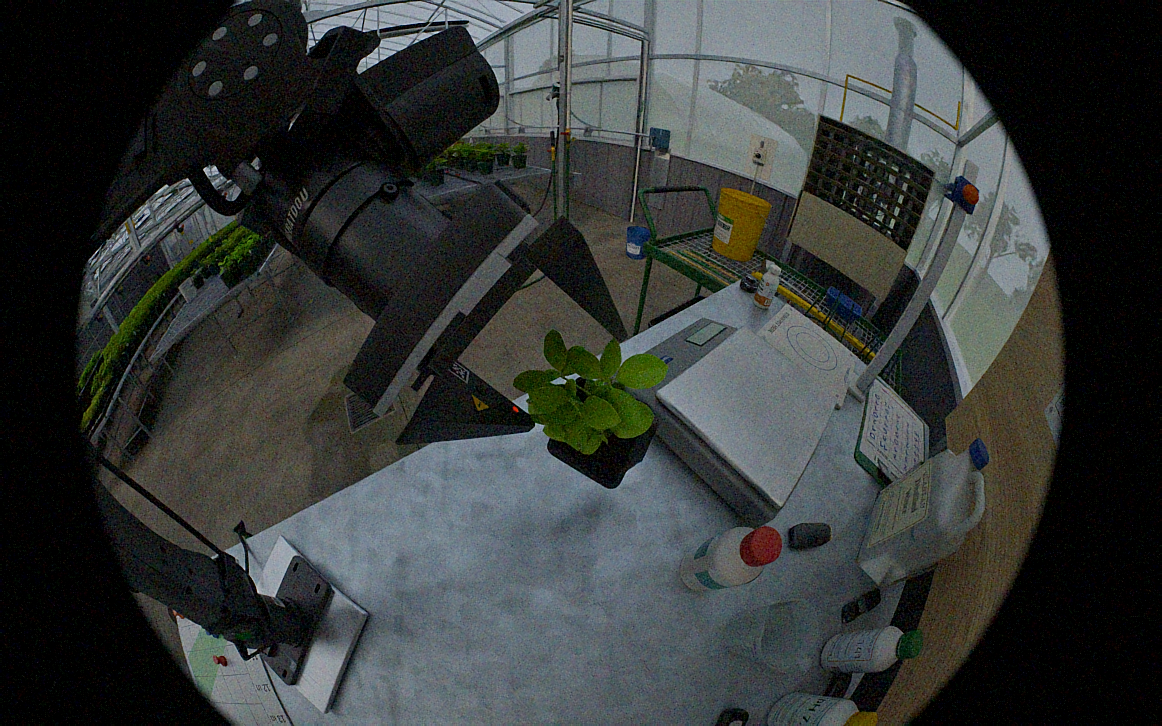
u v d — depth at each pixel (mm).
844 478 325
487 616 234
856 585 203
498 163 2674
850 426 392
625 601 251
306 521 271
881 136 869
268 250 1595
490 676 183
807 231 1233
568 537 305
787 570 249
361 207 84
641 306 1307
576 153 3625
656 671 188
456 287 96
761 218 934
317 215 76
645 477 357
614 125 2977
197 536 79
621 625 231
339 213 79
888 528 202
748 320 595
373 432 1367
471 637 214
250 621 83
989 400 154
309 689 97
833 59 746
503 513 322
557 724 145
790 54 995
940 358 494
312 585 197
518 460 373
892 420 385
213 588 65
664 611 239
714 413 339
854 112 935
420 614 224
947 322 548
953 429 256
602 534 307
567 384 180
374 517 298
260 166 69
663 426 366
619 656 205
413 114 85
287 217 75
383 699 133
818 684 119
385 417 1439
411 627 210
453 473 354
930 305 709
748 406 345
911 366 769
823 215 1102
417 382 128
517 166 2470
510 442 391
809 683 126
